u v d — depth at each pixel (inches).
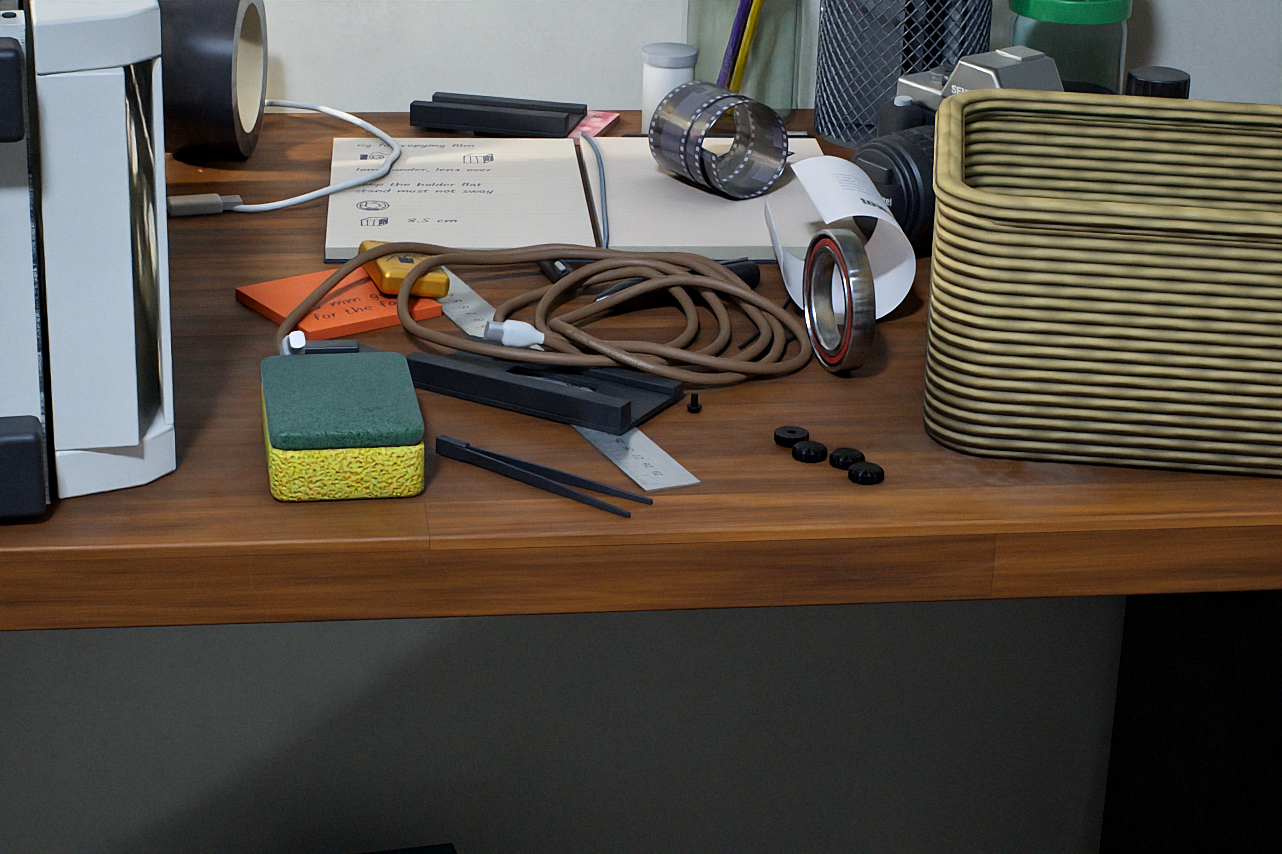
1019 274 46.88
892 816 78.51
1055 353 47.33
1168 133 52.98
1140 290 46.75
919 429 49.51
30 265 43.74
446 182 61.58
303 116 67.52
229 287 55.58
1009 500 46.62
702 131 60.16
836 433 49.21
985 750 78.11
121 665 73.51
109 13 43.06
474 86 68.91
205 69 61.69
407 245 55.36
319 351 51.46
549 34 68.67
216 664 73.88
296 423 45.52
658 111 61.38
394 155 62.88
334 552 44.43
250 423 48.84
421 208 59.74
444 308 54.65
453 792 76.30
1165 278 46.62
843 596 45.97
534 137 66.13
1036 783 78.75
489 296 55.52
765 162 61.79
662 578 45.39
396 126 66.92
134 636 73.25
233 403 49.70
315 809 75.92
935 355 48.28
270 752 75.08
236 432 48.43
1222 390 47.24
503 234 58.21
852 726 77.23
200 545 44.08
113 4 43.62
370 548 44.49
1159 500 46.81
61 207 43.67
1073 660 77.40
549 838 77.26
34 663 73.15
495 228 58.58
